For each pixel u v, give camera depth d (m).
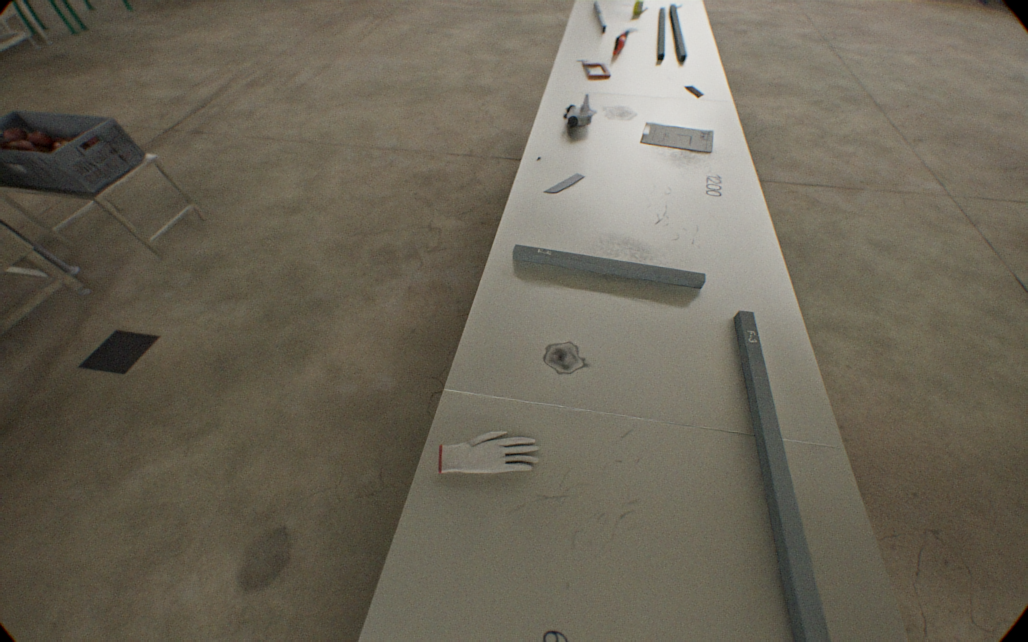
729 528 0.855
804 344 1.148
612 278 1.313
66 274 2.214
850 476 0.921
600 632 0.748
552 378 1.084
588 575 0.803
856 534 0.848
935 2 5.753
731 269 1.337
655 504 0.885
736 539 0.842
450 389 1.065
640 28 2.825
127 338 2.123
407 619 0.762
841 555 0.824
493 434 0.971
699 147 1.816
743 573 0.805
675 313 1.221
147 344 2.098
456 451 0.943
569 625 0.755
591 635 0.746
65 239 2.527
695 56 2.499
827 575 0.803
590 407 1.031
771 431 0.947
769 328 1.184
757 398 1.001
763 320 1.203
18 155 1.954
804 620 0.728
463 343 1.156
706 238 1.434
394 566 0.815
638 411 1.023
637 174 1.689
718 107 2.069
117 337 2.129
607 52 2.549
